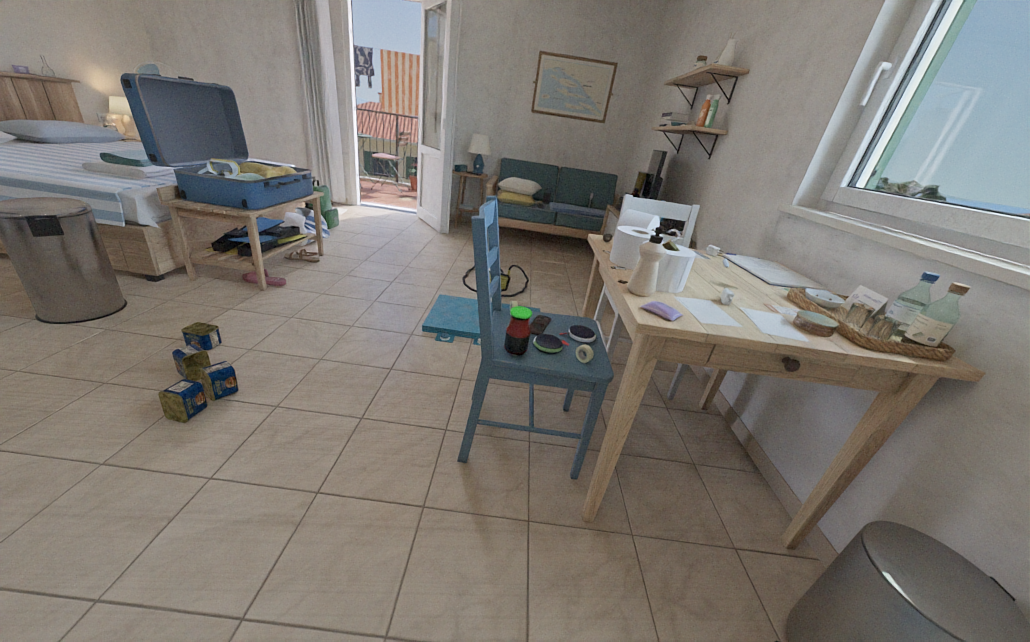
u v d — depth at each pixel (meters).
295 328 1.953
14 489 1.042
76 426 1.249
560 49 3.715
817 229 1.389
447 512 1.157
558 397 1.740
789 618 0.969
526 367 1.132
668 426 1.663
